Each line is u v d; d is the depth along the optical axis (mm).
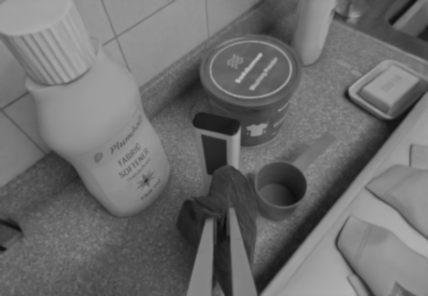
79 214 403
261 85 361
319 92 482
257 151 433
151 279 352
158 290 345
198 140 261
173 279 350
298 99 478
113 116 257
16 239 447
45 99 220
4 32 179
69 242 384
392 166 371
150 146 334
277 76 366
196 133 253
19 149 354
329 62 516
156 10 379
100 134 256
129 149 302
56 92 218
